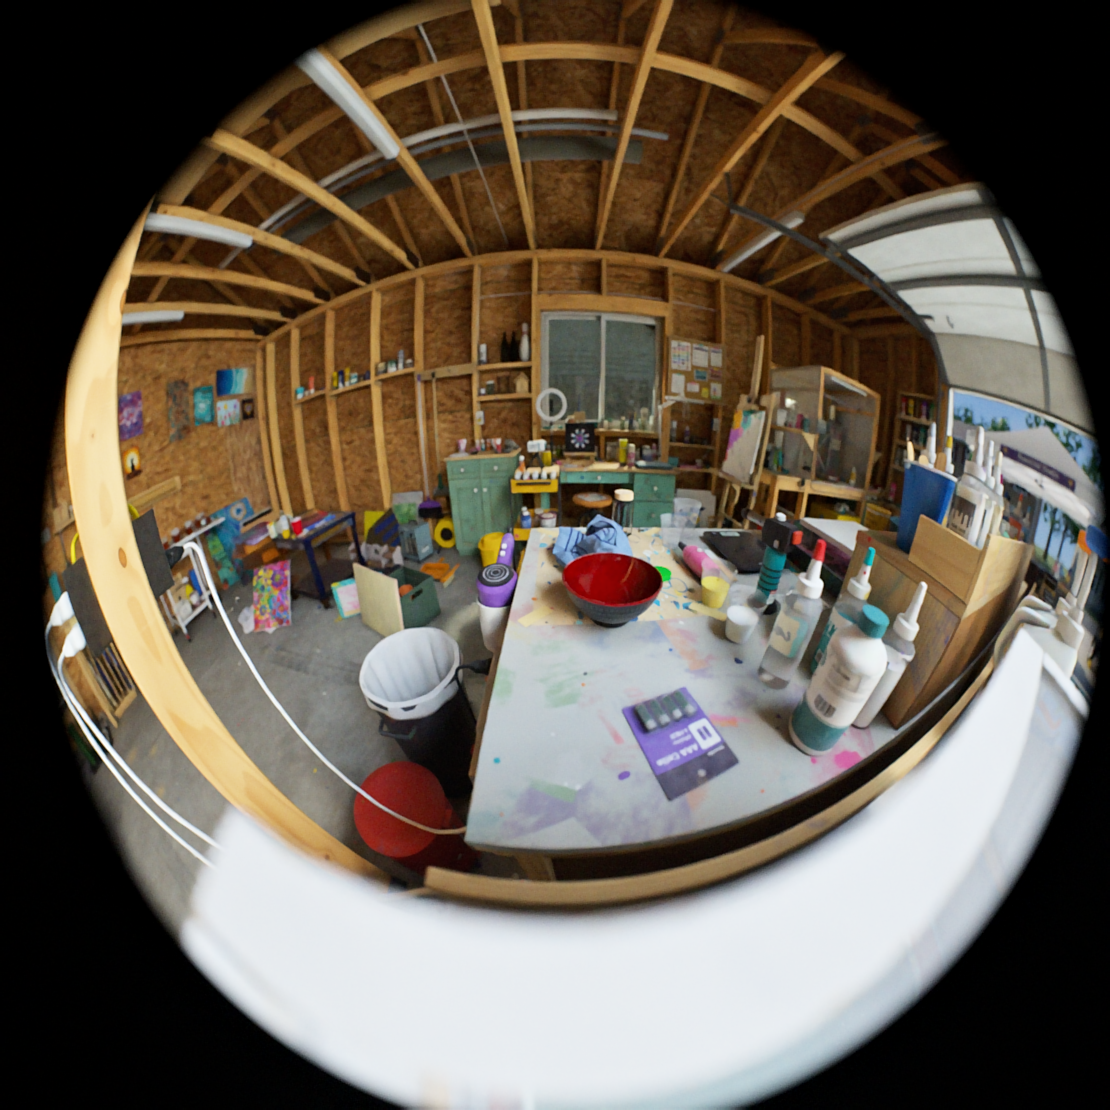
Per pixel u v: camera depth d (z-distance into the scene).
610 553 0.538
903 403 1.633
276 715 0.971
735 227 1.610
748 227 1.559
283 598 1.652
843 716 0.202
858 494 2.136
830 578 0.519
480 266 2.076
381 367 2.332
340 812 0.701
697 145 0.895
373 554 2.546
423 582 1.759
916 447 1.575
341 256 1.572
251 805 0.198
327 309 1.939
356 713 1.143
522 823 0.210
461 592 2.181
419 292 2.070
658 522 2.505
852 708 0.195
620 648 0.426
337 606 1.750
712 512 2.953
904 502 0.253
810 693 0.244
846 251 0.787
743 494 3.127
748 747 0.265
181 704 0.131
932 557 0.192
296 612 1.775
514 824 0.209
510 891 0.117
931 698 0.208
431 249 1.916
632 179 1.342
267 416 2.398
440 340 2.395
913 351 1.321
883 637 0.270
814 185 0.806
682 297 2.293
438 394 2.614
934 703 0.212
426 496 2.882
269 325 1.866
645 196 1.500
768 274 1.914
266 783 0.252
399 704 0.637
